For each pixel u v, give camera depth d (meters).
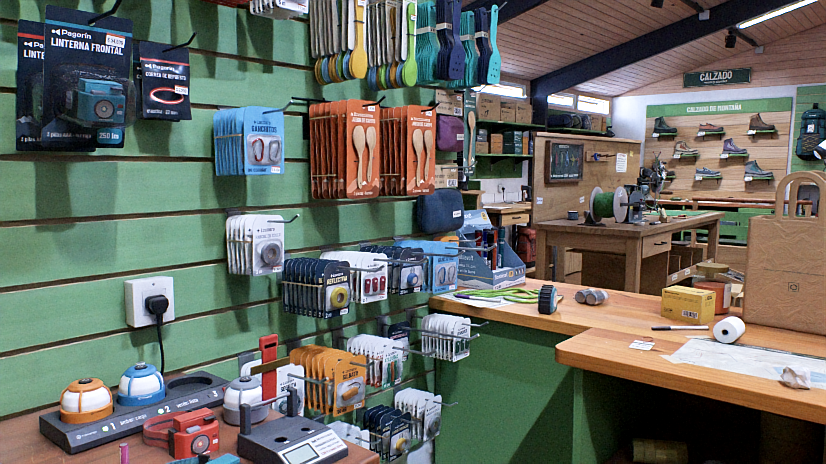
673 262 4.280
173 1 1.115
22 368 0.974
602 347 1.275
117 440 0.887
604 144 4.684
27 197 0.961
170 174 1.135
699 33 5.848
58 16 0.828
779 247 1.414
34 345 0.985
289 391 0.893
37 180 0.969
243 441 0.832
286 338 1.372
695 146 8.091
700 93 8.018
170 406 0.955
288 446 0.803
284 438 0.831
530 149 6.627
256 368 0.838
